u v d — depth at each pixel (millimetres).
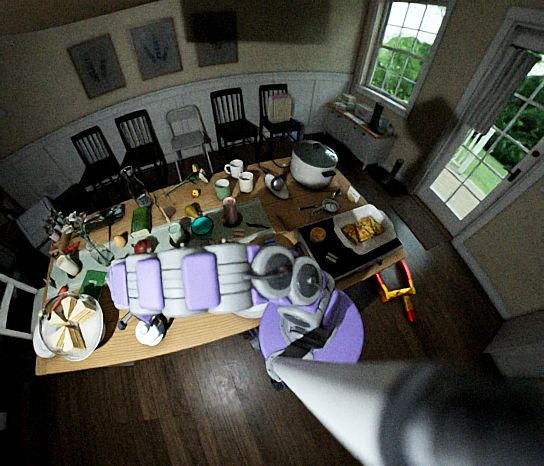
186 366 1206
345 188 1136
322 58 1991
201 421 984
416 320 1311
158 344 660
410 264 1618
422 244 1733
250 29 1533
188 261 259
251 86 2106
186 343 669
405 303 1354
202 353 1266
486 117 979
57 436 752
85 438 794
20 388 890
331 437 895
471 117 1120
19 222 962
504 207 1065
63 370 547
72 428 815
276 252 311
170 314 251
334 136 2700
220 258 275
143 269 260
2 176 1474
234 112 2322
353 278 808
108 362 598
